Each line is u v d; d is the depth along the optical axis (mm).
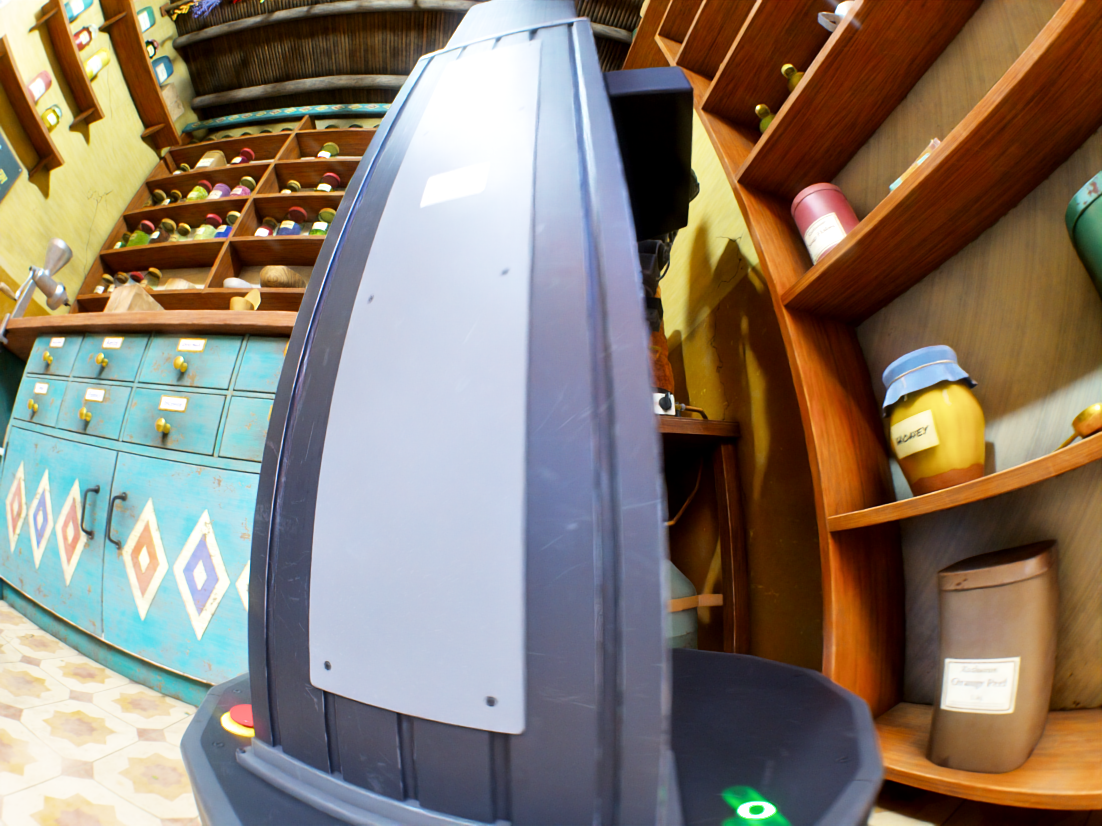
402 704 138
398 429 184
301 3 1037
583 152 240
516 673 136
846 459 482
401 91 346
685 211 587
